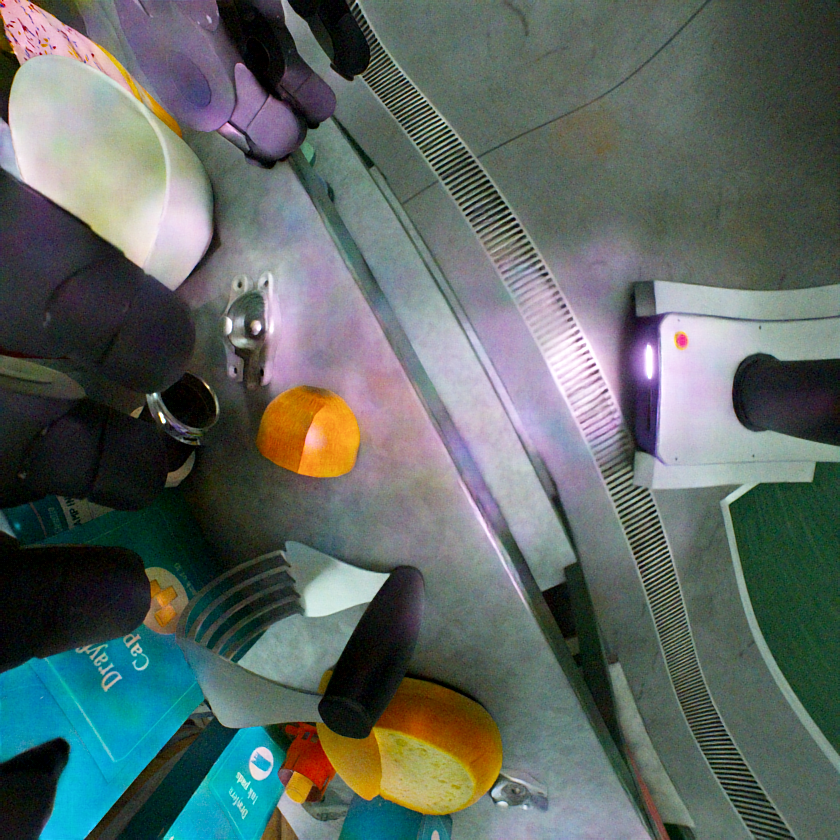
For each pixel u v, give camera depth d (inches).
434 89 40.17
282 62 4.67
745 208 34.06
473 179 42.10
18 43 6.55
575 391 48.26
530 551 28.66
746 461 30.41
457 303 41.03
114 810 16.30
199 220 6.84
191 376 8.77
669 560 45.26
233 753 9.76
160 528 9.07
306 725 11.04
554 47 35.48
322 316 8.37
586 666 17.44
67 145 6.41
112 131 6.44
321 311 8.35
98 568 2.52
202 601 9.15
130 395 10.50
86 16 8.39
